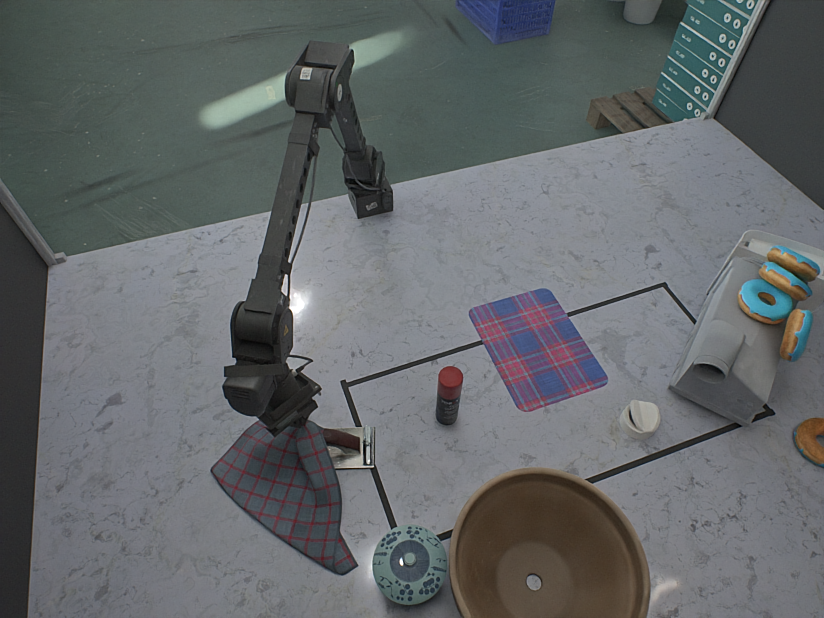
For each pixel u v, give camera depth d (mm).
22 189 2626
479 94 3224
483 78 3336
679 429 1055
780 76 1474
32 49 3449
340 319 1202
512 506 895
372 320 1202
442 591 872
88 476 975
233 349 813
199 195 2624
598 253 1343
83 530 918
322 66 933
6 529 846
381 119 3045
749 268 1130
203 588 867
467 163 2818
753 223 1422
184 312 1205
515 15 3499
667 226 1407
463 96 3207
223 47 3508
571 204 1452
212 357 1134
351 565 892
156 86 3209
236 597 861
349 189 1359
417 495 966
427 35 3661
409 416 1061
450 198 1457
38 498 949
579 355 1154
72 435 1022
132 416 1048
